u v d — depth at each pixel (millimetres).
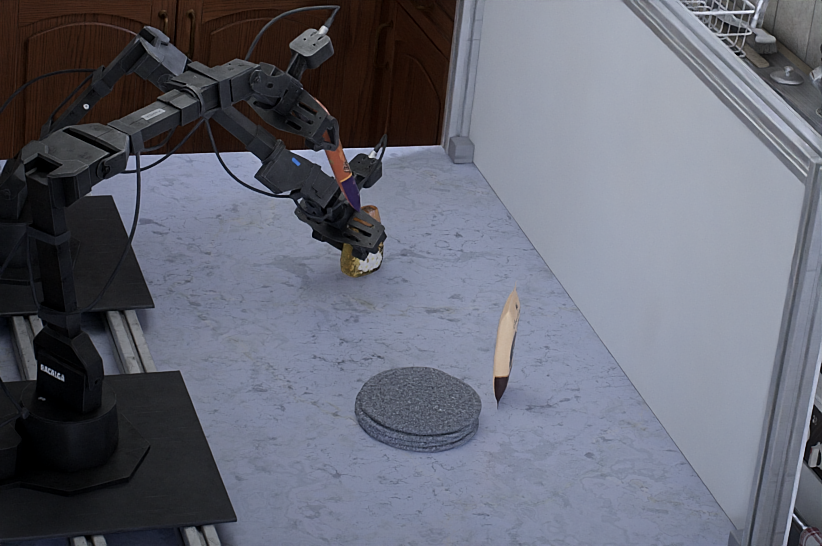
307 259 3739
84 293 3449
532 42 3867
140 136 2930
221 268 3674
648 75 3404
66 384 2984
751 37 4846
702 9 4978
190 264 3674
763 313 3055
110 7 5203
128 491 2974
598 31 3587
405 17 5276
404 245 3827
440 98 5106
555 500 3161
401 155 4161
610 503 3170
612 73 3536
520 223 3940
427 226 3904
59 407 2989
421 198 4003
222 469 3133
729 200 3148
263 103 3155
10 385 3181
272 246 3767
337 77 5485
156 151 5387
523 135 3917
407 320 3587
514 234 3915
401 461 3206
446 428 3242
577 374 3493
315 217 3521
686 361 3295
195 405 3279
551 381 3464
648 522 3137
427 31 5139
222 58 5358
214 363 3394
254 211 3878
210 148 5439
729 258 3152
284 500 3081
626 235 3496
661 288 3374
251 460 3163
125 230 3656
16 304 3393
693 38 3170
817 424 3499
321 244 3794
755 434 3086
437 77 5087
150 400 3188
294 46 3170
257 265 3698
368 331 3540
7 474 2952
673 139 3323
